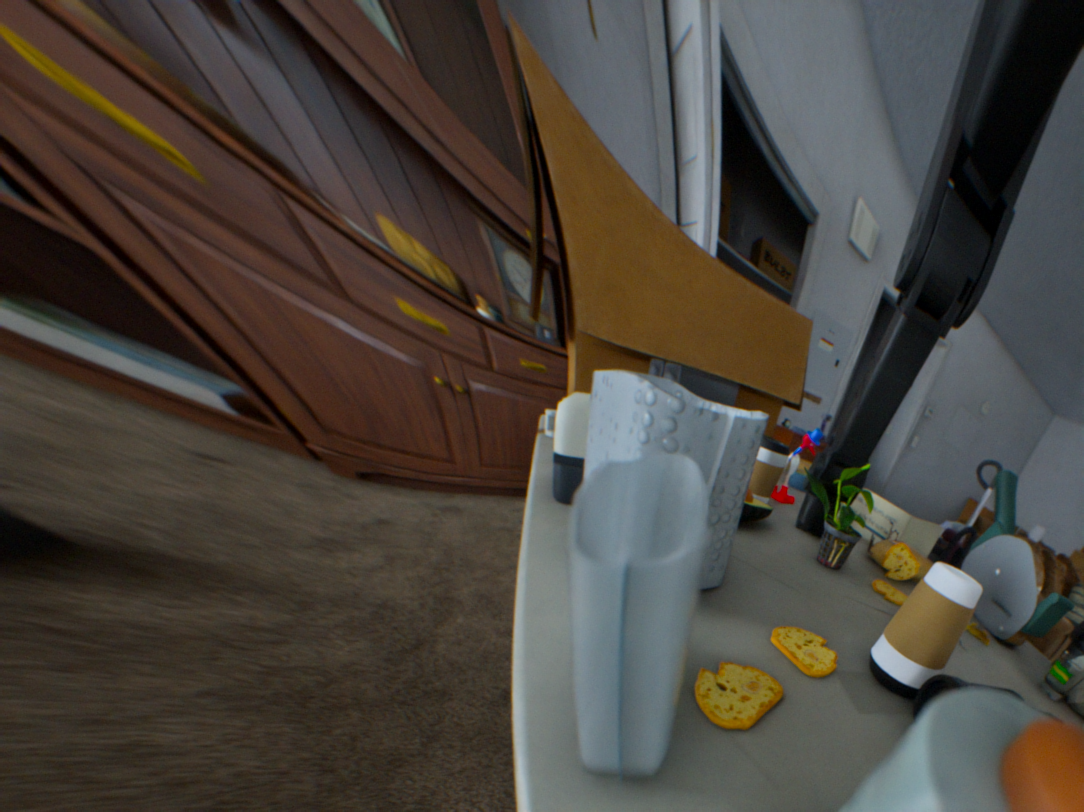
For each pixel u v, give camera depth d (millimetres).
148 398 1300
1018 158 245
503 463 1695
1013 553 501
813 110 1584
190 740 626
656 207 589
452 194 1335
